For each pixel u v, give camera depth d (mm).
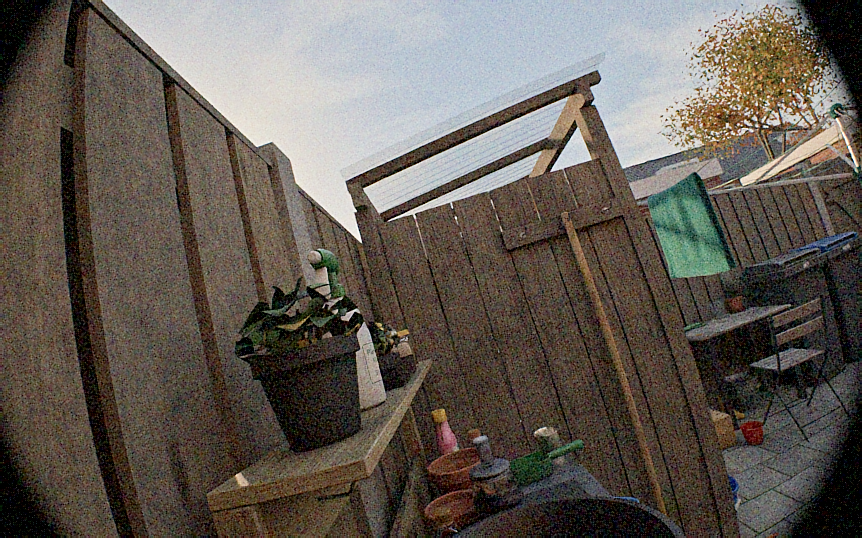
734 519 1215
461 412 1362
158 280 381
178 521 302
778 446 2173
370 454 316
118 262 332
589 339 1367
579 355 1362
